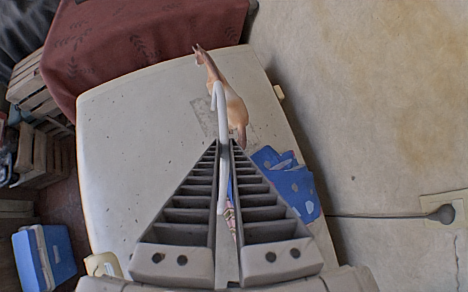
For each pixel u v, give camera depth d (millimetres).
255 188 98
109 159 349
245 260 54
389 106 257
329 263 359
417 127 206
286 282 52
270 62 650
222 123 162
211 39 636
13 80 470
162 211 76
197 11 499
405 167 244
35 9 421
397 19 183
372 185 338
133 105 399
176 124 404
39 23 491
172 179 364
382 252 316
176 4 489
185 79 447
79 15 420
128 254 296
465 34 81
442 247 153
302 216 349
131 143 371
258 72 498
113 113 384
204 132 410
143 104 405
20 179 605
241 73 485
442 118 154
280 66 595
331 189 500
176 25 515
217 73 307
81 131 354
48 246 648
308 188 388
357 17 259
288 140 444
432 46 141
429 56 152
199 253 56
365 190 363
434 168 180
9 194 603
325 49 377
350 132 379
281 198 86
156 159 371
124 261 289
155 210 337
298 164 420
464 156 121
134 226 318
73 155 1088
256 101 463
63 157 1006
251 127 436
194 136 403
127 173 349
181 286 50
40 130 867
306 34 420
